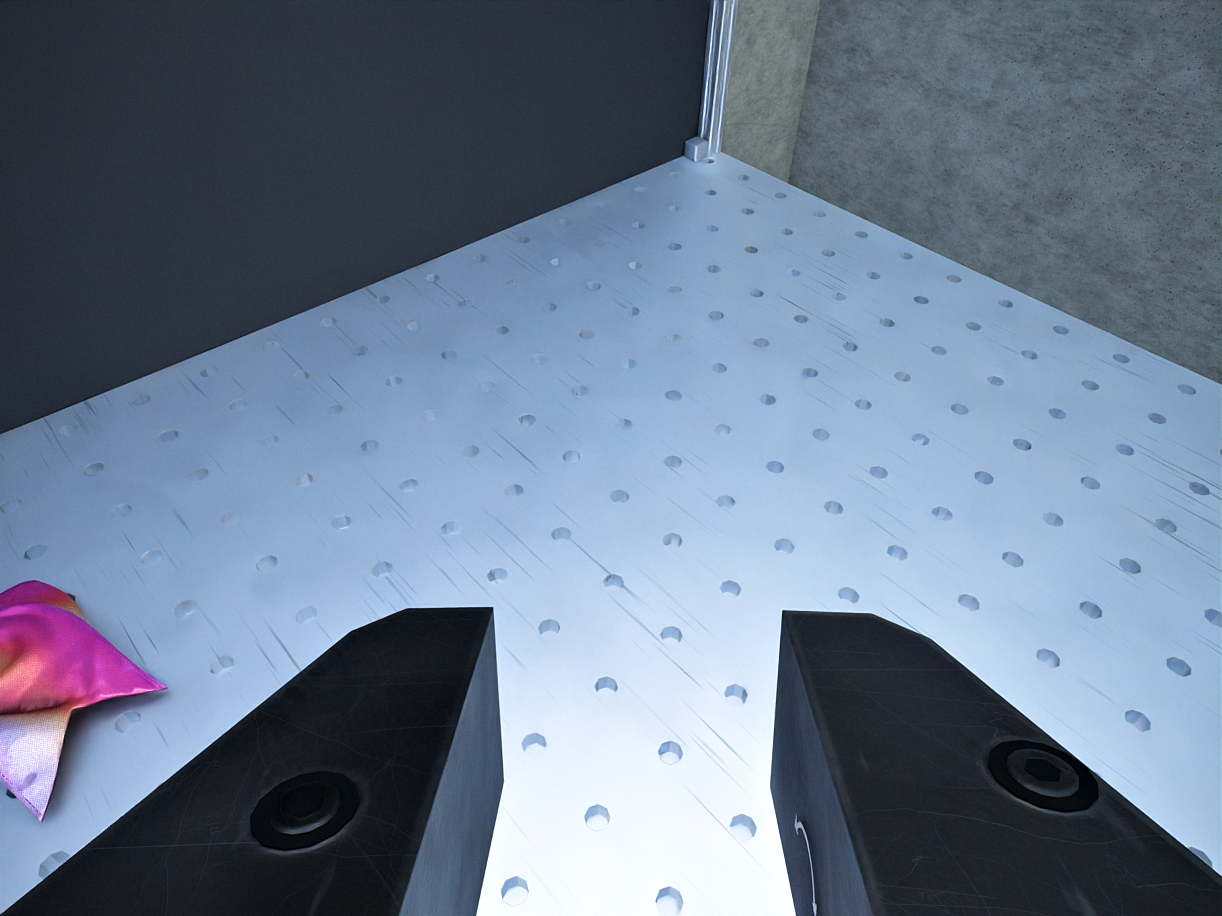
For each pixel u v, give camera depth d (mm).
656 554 536
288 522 550
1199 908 61
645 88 837
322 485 573
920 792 71
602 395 644
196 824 68
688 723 455
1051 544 547
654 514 559
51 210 549
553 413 628
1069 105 1009
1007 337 703
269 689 465
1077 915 60
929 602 513
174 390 640
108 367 628
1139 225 1012
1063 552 543
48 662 448
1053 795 70
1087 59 974
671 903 403
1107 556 541
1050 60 1003
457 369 663
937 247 1224
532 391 646
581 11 738
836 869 71
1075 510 568
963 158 1135
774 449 605
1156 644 495
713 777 434
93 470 588
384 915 60
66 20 502
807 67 1247
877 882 62
